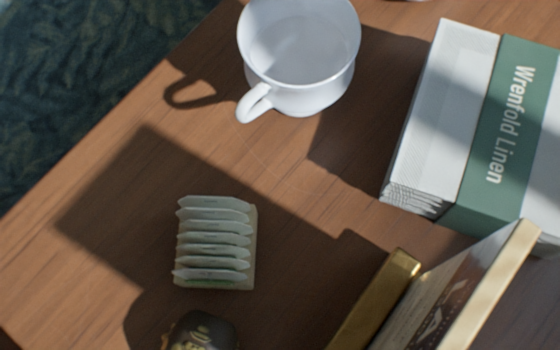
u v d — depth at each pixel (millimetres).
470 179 360
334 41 419
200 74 454
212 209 356
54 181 428
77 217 419
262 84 371
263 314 396
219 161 431
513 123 372
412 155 368
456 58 389
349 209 418
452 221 392
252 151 433
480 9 468
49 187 427
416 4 471
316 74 424
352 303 398
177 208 421
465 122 374
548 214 355
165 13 1368
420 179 363
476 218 367
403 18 467
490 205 355
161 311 398
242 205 372
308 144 434
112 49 1341
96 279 405
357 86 449
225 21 468
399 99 445
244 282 374
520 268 404
